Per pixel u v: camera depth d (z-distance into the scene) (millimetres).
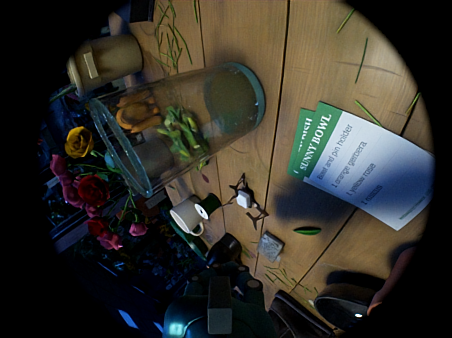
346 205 216
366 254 231
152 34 290
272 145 248
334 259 283
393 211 173
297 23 147
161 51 300
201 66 257
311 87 172
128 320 3502
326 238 271
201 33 225
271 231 372
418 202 148
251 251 508
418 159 133
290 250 362
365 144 162
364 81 138
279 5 147
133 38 325
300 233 307
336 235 261
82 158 1633
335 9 120
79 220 1826
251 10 166
